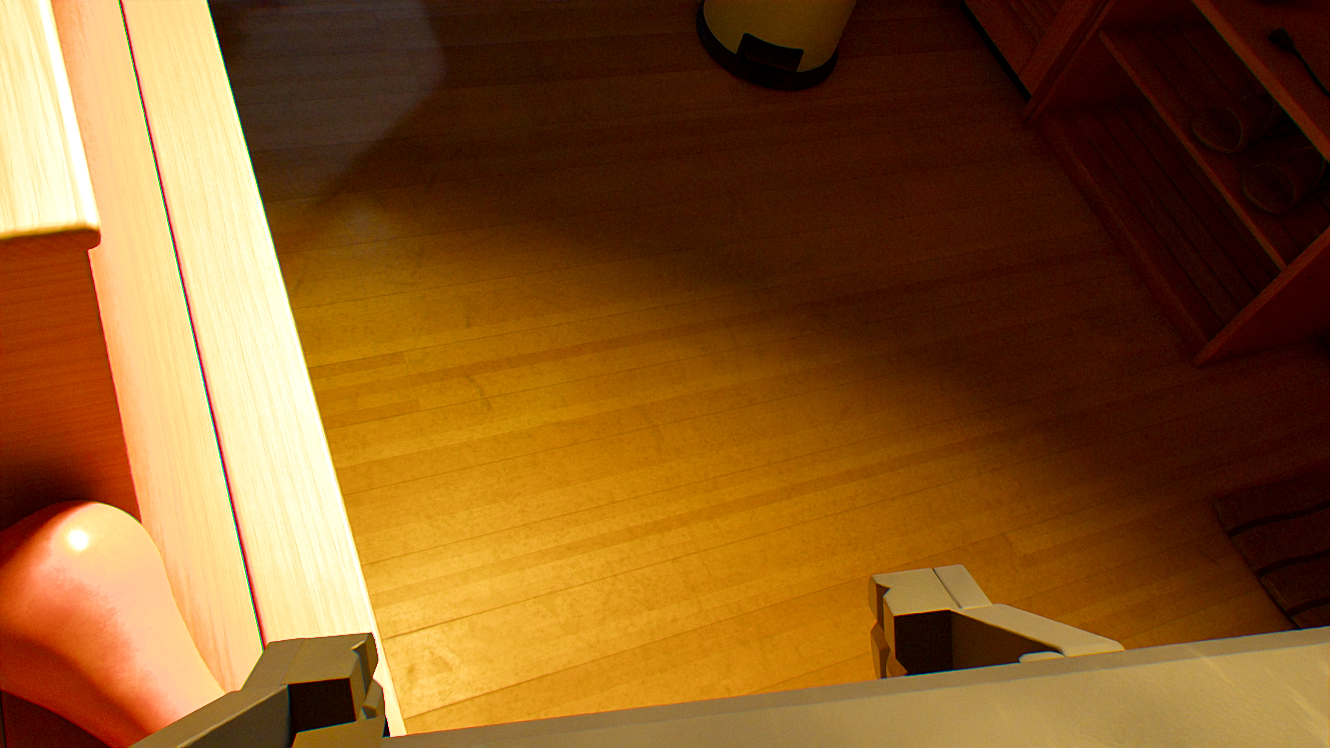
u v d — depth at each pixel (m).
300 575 0.481
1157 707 0.124
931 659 0.170
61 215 0.328
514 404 1.612
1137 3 2.088
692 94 2.083
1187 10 2.170
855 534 1.642
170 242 0.556
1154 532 1.792
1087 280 2.084
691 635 1.487
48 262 0.338
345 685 0.163
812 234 1.962
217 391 0.518
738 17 2.102
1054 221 2.153
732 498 1.621
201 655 0.452
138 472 0.487
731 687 1.462
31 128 0.342
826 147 2.099
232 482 0.496
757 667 1.486
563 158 1.906
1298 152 1.974
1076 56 2.153
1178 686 0.128
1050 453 1.827
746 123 2.077
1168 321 2.080
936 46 2.369
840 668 1.517
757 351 1.784
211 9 1.884
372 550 1.437
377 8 1.990
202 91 0.614
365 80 1.886
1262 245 1.885
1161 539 1.788
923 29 2.391
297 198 1.714
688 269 1.842
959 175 2.155
